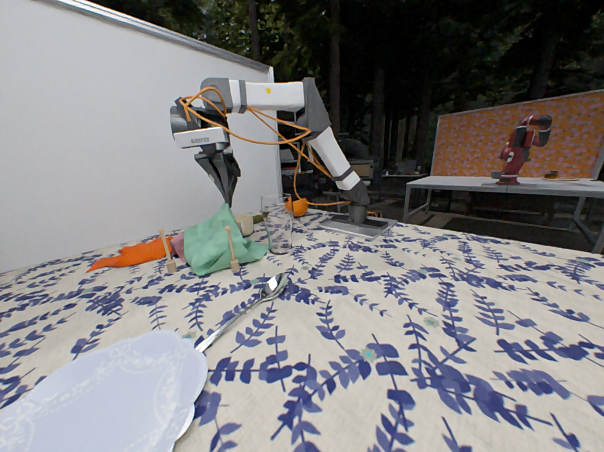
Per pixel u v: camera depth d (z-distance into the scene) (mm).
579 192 1897
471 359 230
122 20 569
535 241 2552
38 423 189
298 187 3544
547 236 2678
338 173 610
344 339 267
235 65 843
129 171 657
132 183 668
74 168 567
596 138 2442
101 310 348
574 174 2633
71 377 229
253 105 473
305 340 269
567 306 298
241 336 281
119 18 564
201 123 475
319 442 169
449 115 3428
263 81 950
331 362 237
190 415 183
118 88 603
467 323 280
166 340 270
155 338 273
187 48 711
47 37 493
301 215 863
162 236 441
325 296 355
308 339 270
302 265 466
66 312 347
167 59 676
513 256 451
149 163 692
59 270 504
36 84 494
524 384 201
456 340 255
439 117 3521
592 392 190
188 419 180
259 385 216
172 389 216
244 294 372
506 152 2316
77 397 211
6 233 501
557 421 171
